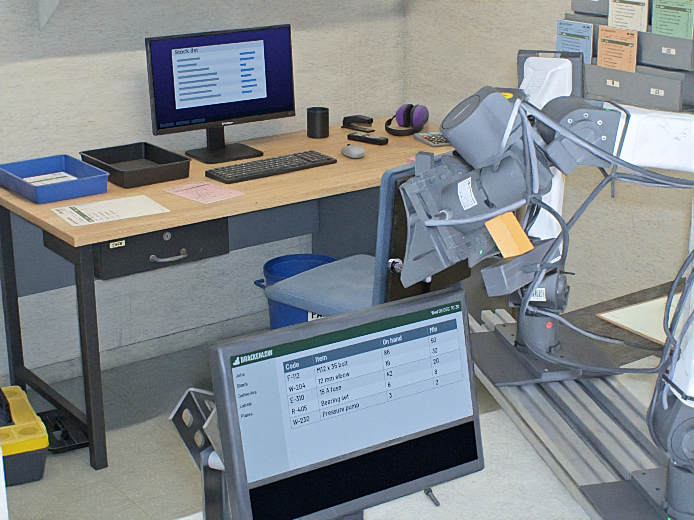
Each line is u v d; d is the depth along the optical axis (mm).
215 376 1285
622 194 4223
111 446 3986
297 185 4061
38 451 3729
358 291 3926
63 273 4289
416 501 1617
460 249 1353
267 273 4540
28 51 4101
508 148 1290
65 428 4046
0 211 4091
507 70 4551
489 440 1777
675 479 1453
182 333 4712
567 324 1905
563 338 2006
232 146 4516
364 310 1370
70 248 3821
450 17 4742
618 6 4007
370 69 4929
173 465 3864
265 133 4717
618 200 4242
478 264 4553
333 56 4811
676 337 2388
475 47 4663
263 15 4586
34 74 4132
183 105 4279
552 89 1742
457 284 4053
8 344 4246
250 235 4701
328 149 4516
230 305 4817
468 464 1445
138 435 4058
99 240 3603
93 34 4219
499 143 1285
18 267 4187
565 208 4449
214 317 4788
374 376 1370
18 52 4082
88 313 3686
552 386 1848
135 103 4373
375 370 1370
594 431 1709
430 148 4520
